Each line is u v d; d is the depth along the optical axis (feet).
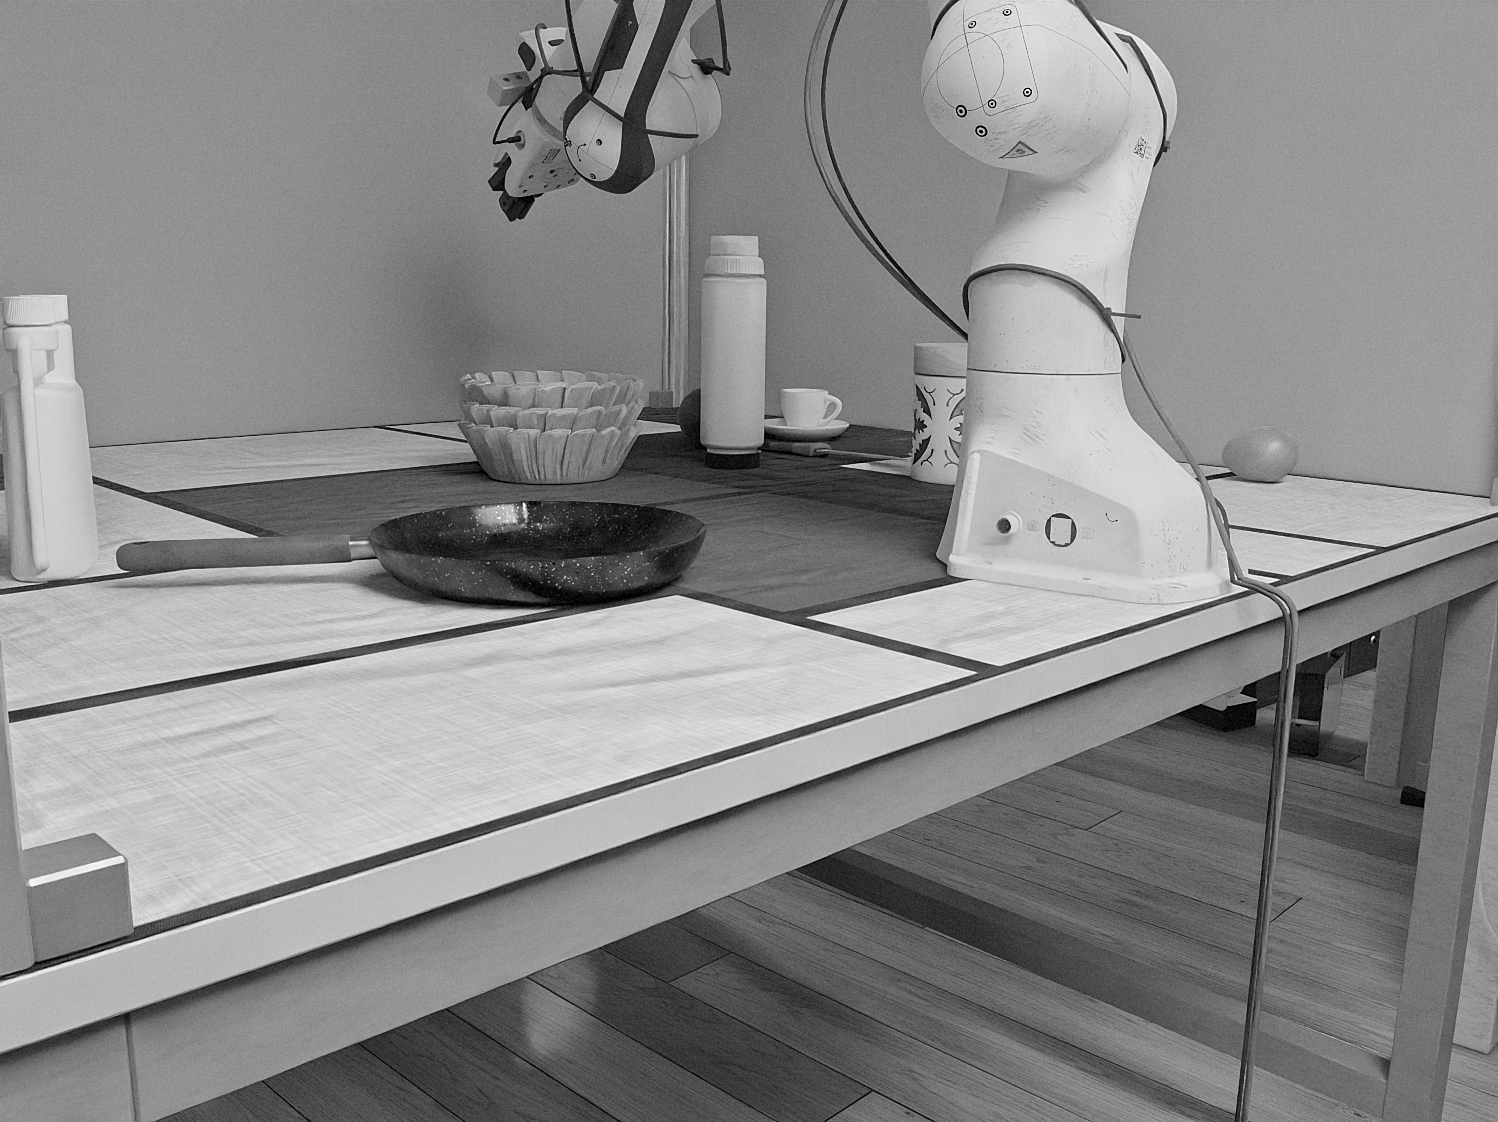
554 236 6.696
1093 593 2.958
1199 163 5.091
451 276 6.334
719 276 4.781
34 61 4.973
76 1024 1.339
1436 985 4.640
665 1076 6.109
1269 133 4.883
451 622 2.669
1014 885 8.122
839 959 7.205
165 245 5.412
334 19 5.750
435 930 1.665
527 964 1.773
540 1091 5.979
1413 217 4.564
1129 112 3.058
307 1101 5.862
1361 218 4.689
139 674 2.288
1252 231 4.978
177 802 1.732
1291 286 4.900
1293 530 3.818
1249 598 2.999
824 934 7.485
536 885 1.764
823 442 5.767
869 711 2.149
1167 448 5.339
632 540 3.298
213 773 1.837
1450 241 4.488
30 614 2.680
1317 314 4.844
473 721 2.074
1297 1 4.746
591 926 1.841
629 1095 5.960
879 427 6.392
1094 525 3.012
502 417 4.384
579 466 4.456
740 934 7.471
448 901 1.632
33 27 4.952
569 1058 6.240
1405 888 8.101
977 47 2.799
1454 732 4.499
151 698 2.159
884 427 6.368
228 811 1.707
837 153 6.361
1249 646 3.110
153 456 5.066
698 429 5.369
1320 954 7.286
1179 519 2.990
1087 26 2.906
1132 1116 5.837
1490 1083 6.069
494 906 1.722
